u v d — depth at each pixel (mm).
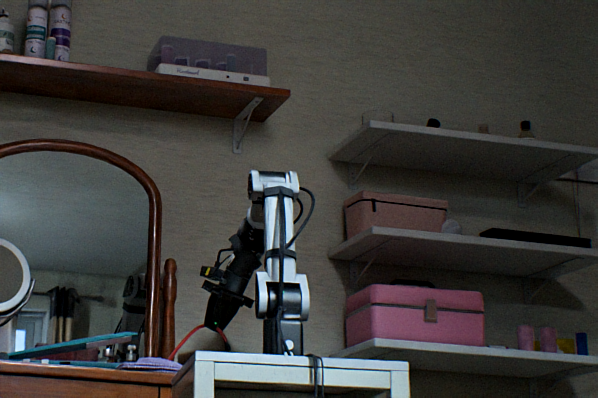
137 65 3067
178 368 2393
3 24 2908
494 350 2767
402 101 3214
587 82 3368
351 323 2912
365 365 2008
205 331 2905
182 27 3128
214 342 2902
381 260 3027
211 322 2598
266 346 2166
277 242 2253
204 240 2972
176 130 3040
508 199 3202
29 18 2884
